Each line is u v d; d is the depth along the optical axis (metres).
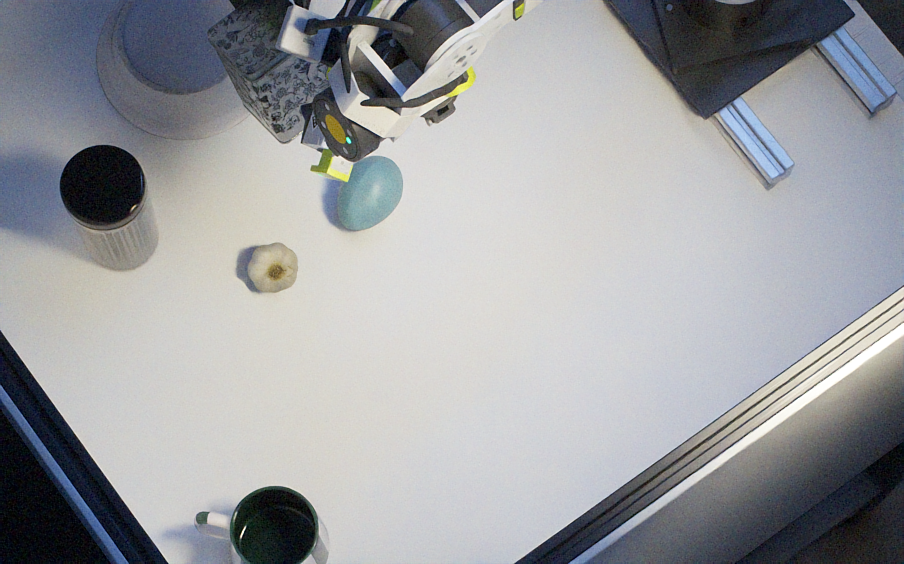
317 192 2.124
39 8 2.163
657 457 2.069
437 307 2.100
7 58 2.152
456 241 2.113
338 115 1.699
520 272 2.107
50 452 1.352
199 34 2.108
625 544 1.387
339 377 2.085
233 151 2.132
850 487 2.745
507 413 2.078
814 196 2.124
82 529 2.958
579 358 2.089
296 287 2.104
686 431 2.075
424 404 2.080
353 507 2.059
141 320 2.096
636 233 2.115
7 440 2.984
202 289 2.103
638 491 1.352
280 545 2.044
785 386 1.366
